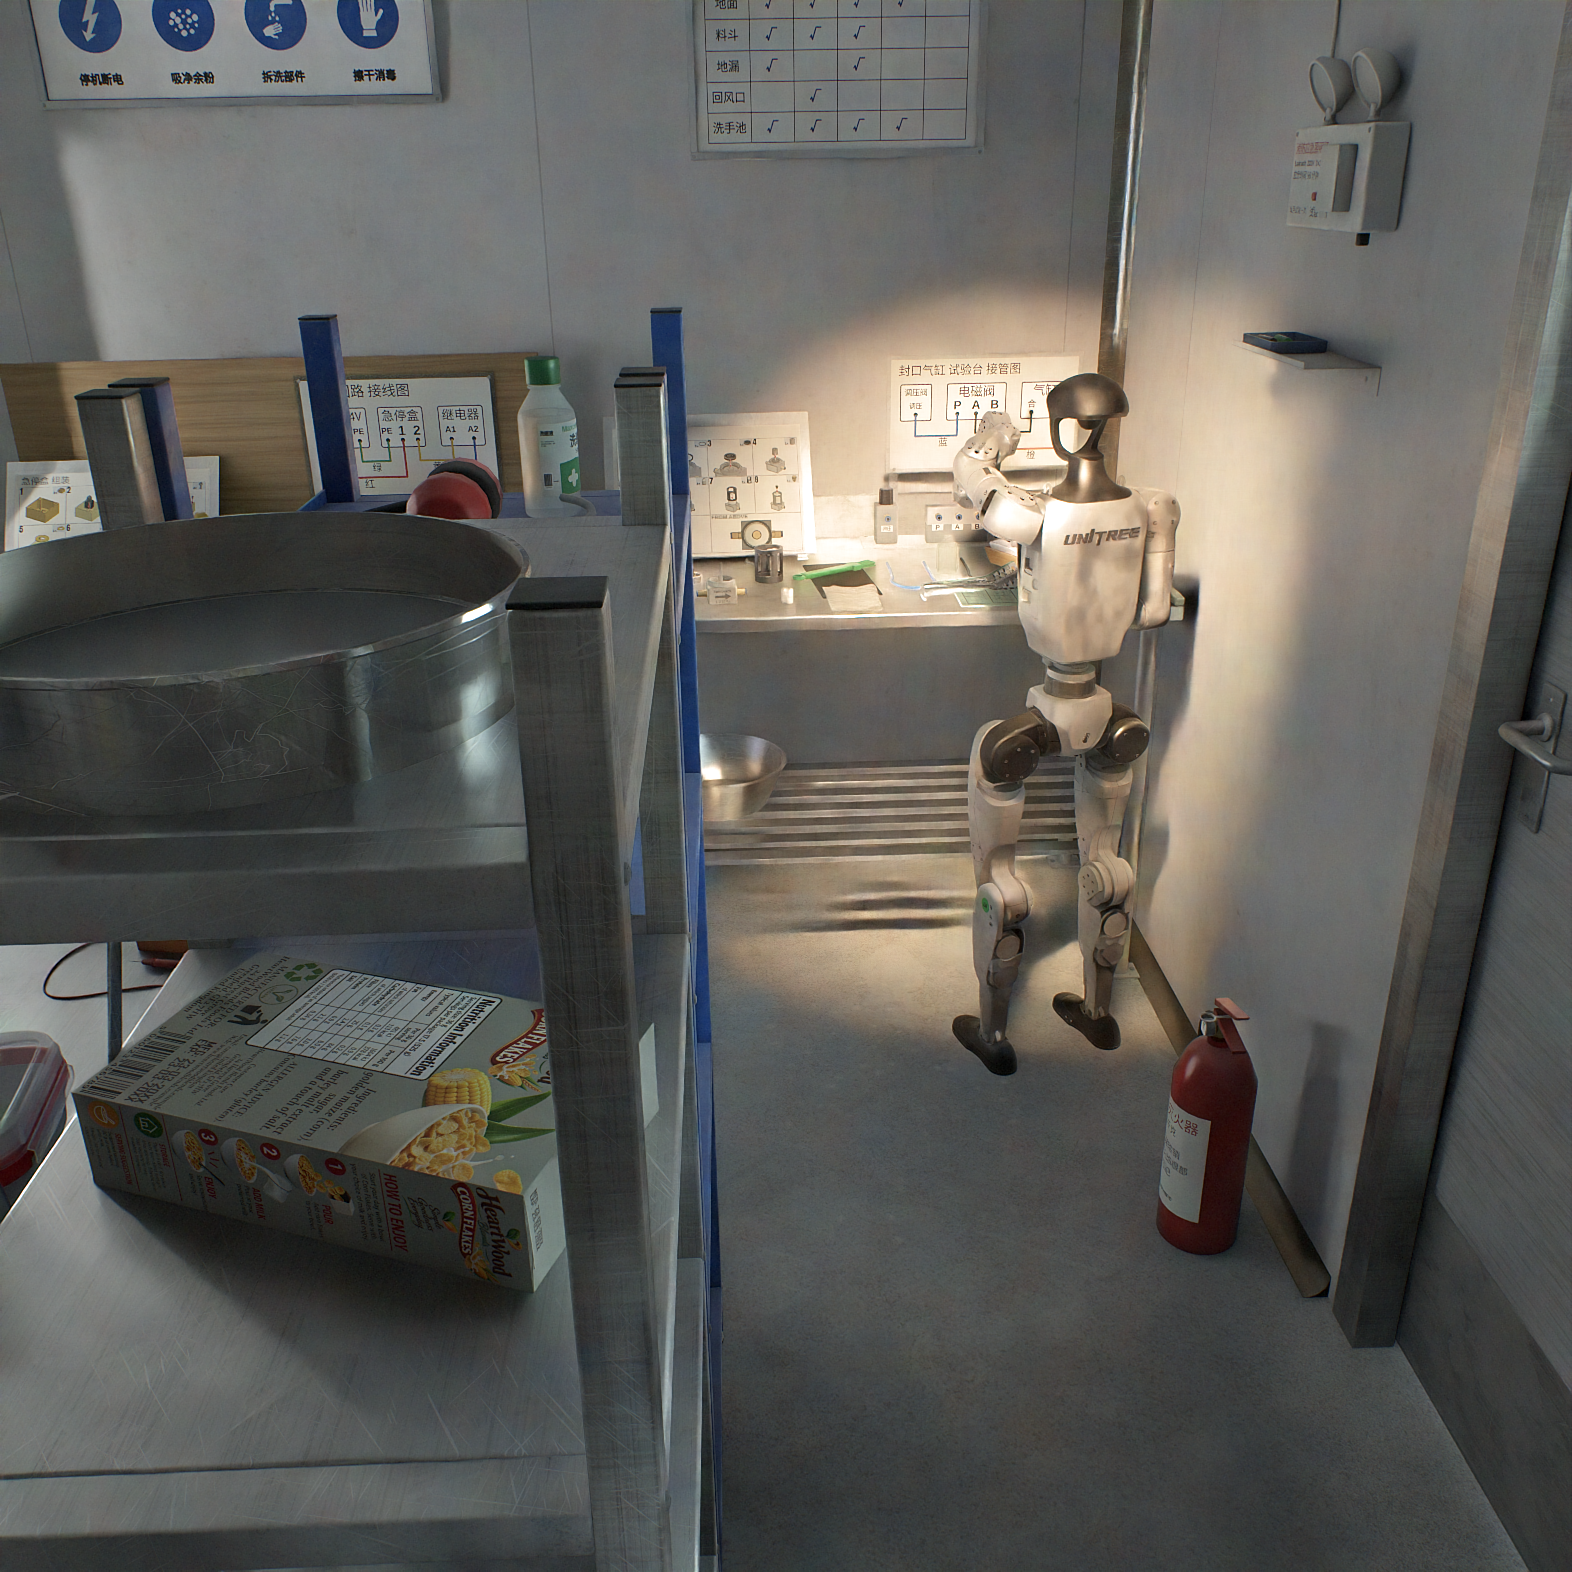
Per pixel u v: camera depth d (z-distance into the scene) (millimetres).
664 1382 757
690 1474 1117
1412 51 1843
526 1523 685
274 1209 865
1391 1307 2103
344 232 3087
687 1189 1310
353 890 547
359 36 2935
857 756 3617
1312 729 2226
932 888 3515
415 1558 691
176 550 826
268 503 3251
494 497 1430
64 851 561
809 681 3533
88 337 3153
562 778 532
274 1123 853
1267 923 2441
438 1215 818
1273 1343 2145
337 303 3144
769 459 3172
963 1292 2252
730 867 3639
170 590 831
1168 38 2834
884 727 3589
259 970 1018
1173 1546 1833
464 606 818
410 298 3145
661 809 1158
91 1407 747
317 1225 857
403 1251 840
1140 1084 2753
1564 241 1519
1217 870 2688
